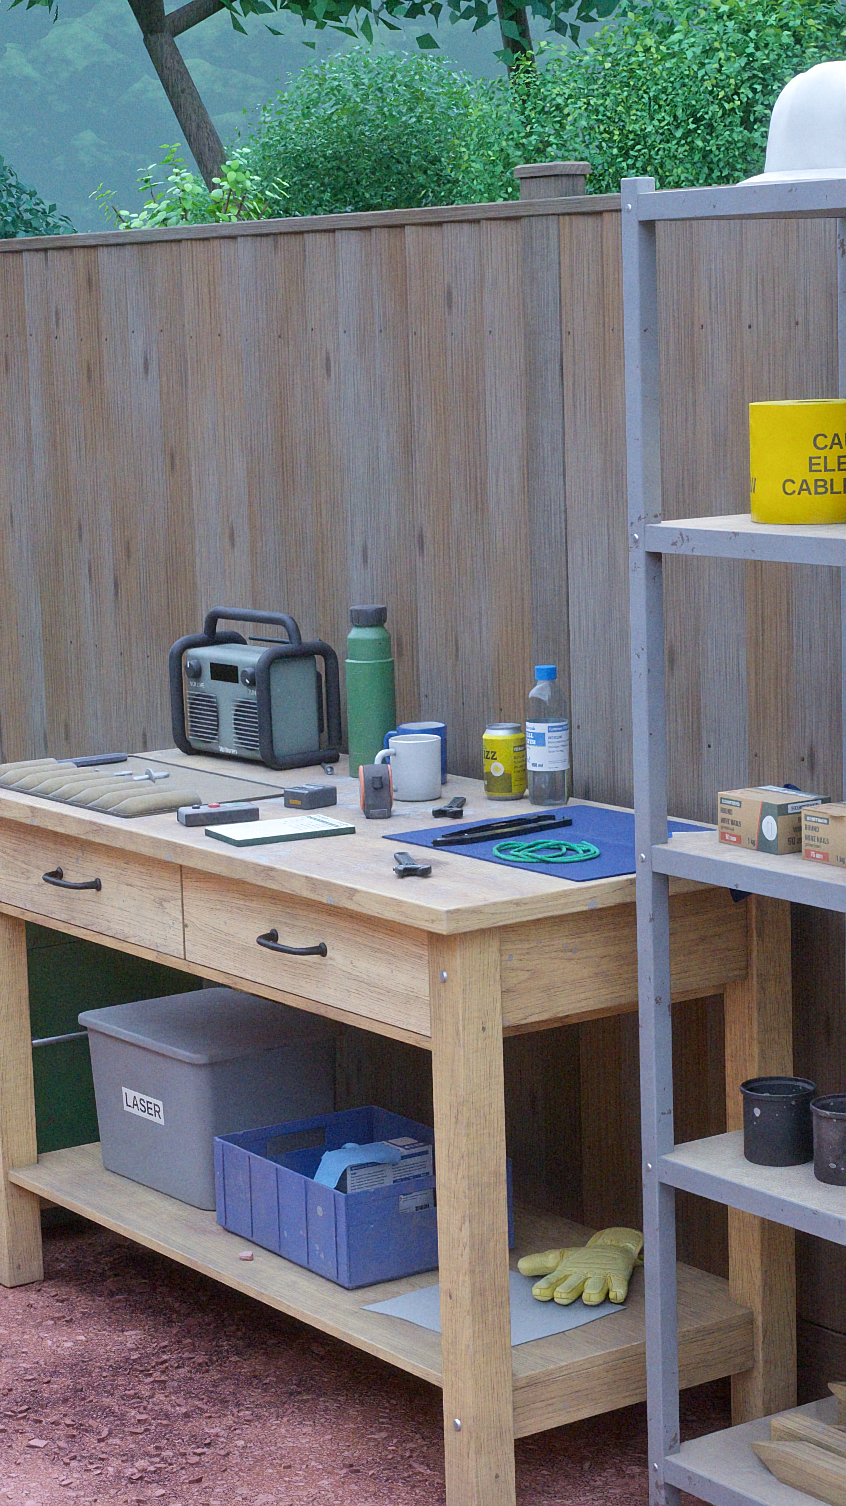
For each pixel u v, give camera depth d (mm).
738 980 4238
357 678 4920
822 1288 4389
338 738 5123
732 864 3782
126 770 5100
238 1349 4840
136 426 5757
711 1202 4575
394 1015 4077
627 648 4595
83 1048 5385
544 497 4721
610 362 4548
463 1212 3987
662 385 4456
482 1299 4014
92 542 5953
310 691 5101
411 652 5082
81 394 5921
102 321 5819
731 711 4414
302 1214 4540
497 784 4679
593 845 4259
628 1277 4413
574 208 4573
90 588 5979
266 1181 4625
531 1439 4418
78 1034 5327
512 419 4774
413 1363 4149
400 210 4952
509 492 4801
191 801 4712
